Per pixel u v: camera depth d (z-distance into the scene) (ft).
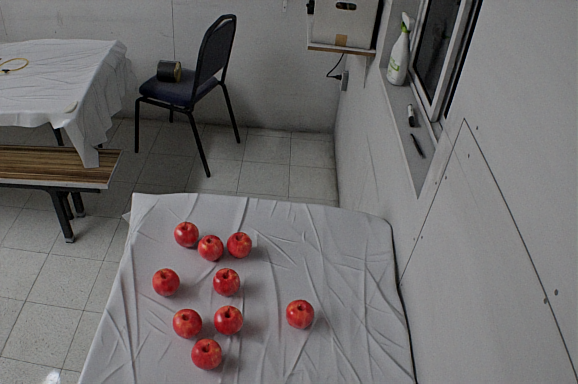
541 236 1.976
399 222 4.461
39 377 5.507
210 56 7.797
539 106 2.071
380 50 5.959
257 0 8.543
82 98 6.379
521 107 2.252
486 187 2.621
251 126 10.478
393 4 5.432
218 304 3.891
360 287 4.111
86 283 6.794
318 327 3.781
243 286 4.060
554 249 1.857
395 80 5.573
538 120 2.076
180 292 3.953
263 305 3.920
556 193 1.883
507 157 2.383
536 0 2.094
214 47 7.764
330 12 5.988
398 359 3.546
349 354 3.595
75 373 5.631
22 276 6.750
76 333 6.104
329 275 4.220
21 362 5.632
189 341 3.588
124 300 3.783
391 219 4.776
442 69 4.587
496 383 2.196
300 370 3.462
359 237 4.632
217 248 4.127
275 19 8.783
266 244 4.473
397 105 5.232
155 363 3.405
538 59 2.086
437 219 3.414
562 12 1.860
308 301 3.985
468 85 2.988
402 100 5.339
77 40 7.828
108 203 8.204
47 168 6.630
